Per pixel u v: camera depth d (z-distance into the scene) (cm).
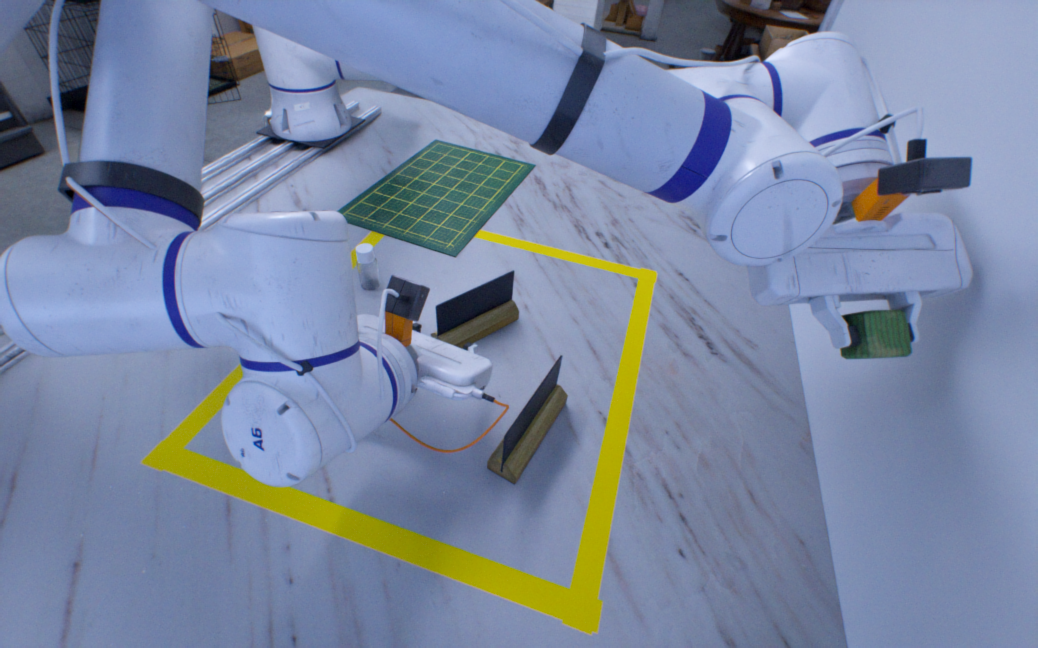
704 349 79.4
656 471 62.5
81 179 37.2
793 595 52.7
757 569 54.4
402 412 66.2
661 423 68.0
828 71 45.1
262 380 38.4
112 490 55.6
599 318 83.1
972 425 41.3
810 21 347.7
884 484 50.4
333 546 52.9
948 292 44.7
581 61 30.1
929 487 44.2
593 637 48.4
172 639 45.8
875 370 57.3
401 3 27.5
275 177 106.3
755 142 35.2
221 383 67.5
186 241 37.1
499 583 51.4
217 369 69.3
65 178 37.4
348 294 41.3
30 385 65.1
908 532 45.3
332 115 119.2
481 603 49.9
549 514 57.3
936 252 44.1
